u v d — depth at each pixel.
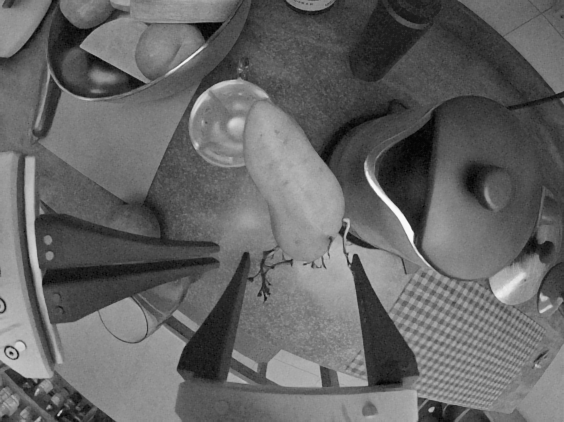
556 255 0.334
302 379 1.406
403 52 0.226
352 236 0.338
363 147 0.200
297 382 1.411
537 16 0.164
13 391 0.970
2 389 0.910
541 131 0.316
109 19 0.252
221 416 0.081
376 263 0.361
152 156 0.348
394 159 0.310
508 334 0.373
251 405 0.085
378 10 0.185
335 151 0.289
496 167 0.105
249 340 1.100
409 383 0.100
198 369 0.104
